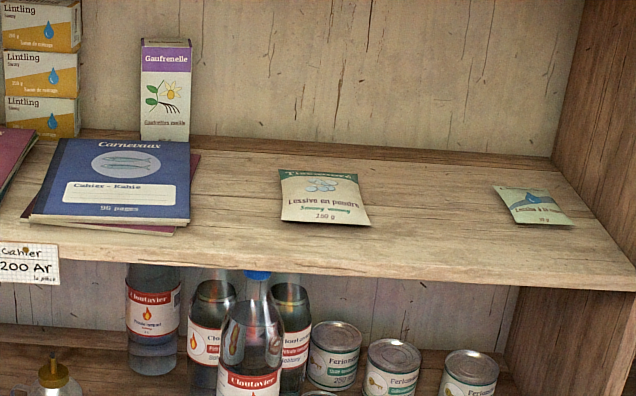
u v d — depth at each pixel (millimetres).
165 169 1015
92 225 904
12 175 1006
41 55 1072
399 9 1087
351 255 884
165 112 1100
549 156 1169
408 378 1162
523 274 874
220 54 1122
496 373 1158
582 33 1073
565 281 876
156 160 1038
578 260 898
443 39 1102
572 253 912
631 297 896
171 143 1091
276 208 976
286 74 1131
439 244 916
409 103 1143
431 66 1119
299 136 1170
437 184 1062
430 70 1121
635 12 922
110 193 947
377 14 1091
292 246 896
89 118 1169
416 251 899
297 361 1133
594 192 1012
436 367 1275
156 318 1172
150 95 1088
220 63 1128
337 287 1275
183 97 1094
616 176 953
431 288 1270
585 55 1060
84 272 1279
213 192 1007
